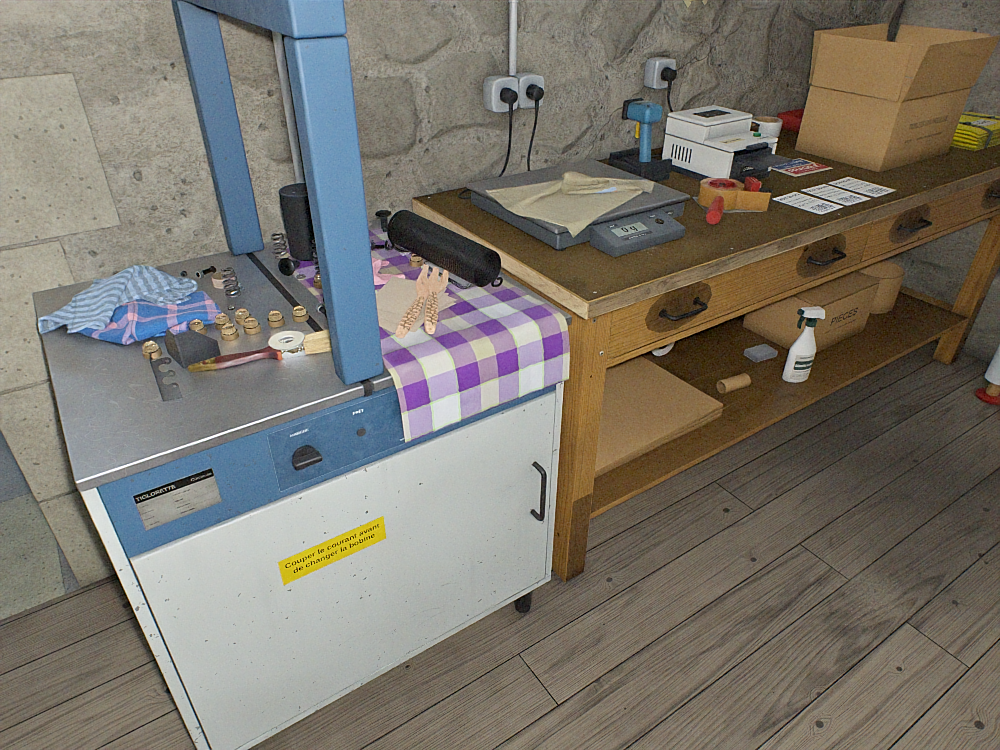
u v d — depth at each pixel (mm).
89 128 1367
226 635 1183
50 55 1282
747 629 1739
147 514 989
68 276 1468
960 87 2089
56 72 1299
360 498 1211
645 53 2071
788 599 1818
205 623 1144
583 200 1632
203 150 1505
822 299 2347
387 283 1348
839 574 1890
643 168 1914
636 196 1666
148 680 1612
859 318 2523
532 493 1497
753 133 1960
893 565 1918
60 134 1344
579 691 1595
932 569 1907
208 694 1225
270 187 1624
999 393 2607
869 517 2074
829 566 1913
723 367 2371
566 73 1945
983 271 2588
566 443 1626
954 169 2094
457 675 1627
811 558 1937
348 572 1283
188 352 1117
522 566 1611
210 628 1155
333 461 1139
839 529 2031
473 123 1851
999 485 2198
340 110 876
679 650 1687
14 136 1306
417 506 1306
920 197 1917
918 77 1915
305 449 1087
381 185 1783
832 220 1722
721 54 2251
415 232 1405
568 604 1800
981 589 1851
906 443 2374
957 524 2052
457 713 1549
